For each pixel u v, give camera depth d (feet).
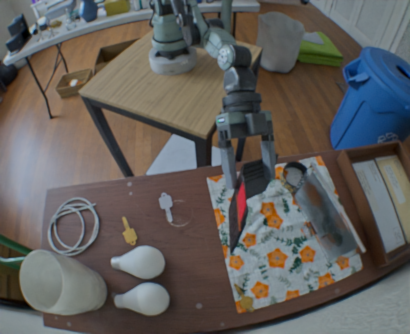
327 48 6.680
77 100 5.932
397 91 2.763
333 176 1.678
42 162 4.867
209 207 1.564
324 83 6.291
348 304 1.047
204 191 1.622
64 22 3.982
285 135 5.210
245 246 1.427
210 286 1.305
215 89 1.991
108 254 1.388
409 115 2.839
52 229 1.450
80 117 5.570
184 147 4.017
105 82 2.092
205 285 1.308
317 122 5.446
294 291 1.268
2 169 4.770
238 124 1.034
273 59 5.913
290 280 1.306
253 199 1.585
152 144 5.074
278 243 1.432
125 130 5.290
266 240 1.443
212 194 1.608
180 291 1.287
